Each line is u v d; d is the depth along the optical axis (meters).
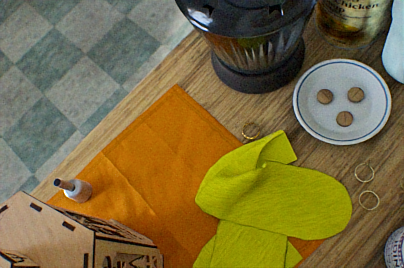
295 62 0.415
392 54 0.379
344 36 0.409
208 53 0.460
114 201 0.416
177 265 0.382
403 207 0.364
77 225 0.249
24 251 0.249
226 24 0.301
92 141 0.448
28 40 1.575
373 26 0.392
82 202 0.422
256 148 0.396
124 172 0.426
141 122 0.444
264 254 0.367
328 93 0.403
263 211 0.378
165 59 0.468
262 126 0.417
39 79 1.496
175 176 0.414
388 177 0.376
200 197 0.388
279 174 0.392
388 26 0.431
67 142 1.378
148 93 0.456
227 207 0.381
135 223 0.404
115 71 1.444
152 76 0.463
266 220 0.375
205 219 0.393
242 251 0.372
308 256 0.364
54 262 0.243
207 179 0.404
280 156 0.398
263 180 0.391
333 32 0.413
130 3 1.544
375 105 0.395
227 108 0.431
